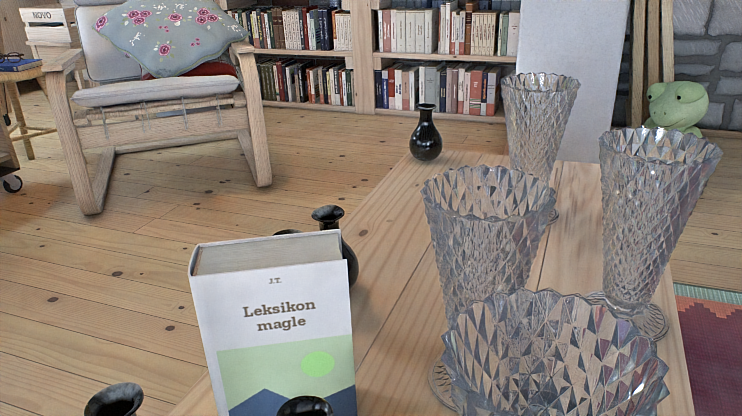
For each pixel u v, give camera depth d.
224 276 0.489
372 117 3.004
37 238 1.878
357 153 2.507
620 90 2.630
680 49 2.447
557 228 0.978
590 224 0.987
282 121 3.000
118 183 2.293
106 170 2.363
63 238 1.871
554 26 1.809
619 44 1.762
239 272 0.490
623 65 2.565
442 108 2.902
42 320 1.459
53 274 1.665
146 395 1.200
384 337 0.728
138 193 2.191
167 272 1.650
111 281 1.617
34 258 1.756
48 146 2.764
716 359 1.224
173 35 2.017
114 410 0.483
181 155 2.572
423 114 1.246
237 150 2.605
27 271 1.686
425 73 2.860
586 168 1.219
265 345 0.528
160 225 1.932
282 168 2.375
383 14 2.806
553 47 1.837
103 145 1.904
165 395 1.198
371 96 3.005
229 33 2.113
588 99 1.866
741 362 1.213
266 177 2.117
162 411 1.157
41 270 1.688
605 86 1.829
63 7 3.740
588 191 1.111
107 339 1.377
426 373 0.665
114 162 2.521
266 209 2.016
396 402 0.626
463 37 2.708
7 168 2.193
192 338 1.368
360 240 0.965
